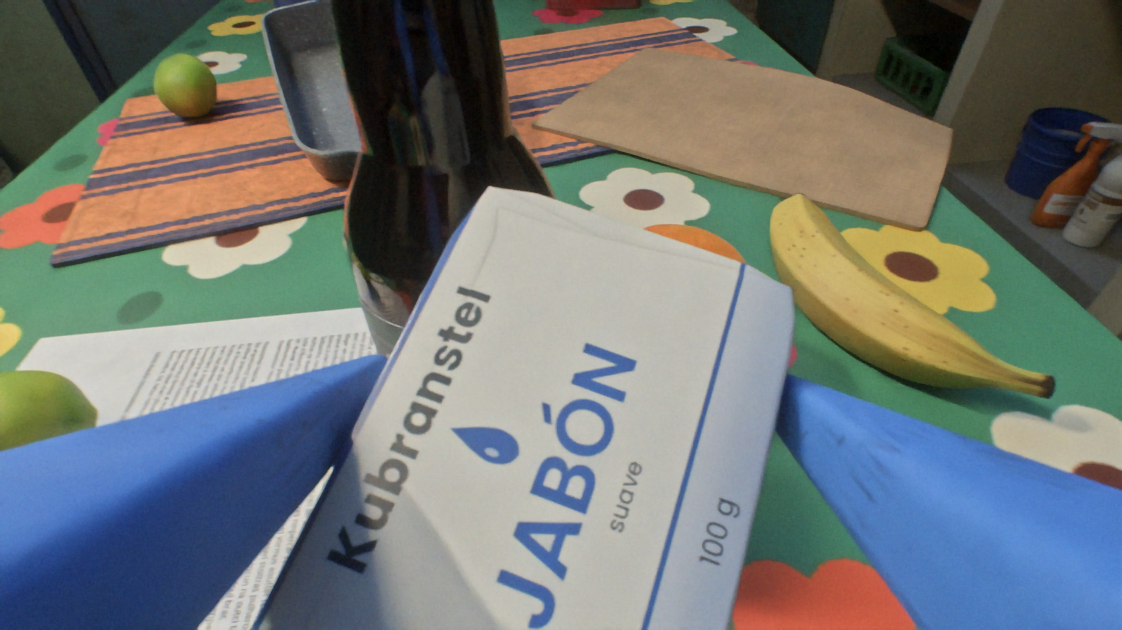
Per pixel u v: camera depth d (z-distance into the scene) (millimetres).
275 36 474
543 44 639
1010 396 269
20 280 362
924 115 2021
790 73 546
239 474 63
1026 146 1580
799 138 452
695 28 673
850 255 292
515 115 506
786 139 452
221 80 605
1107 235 1481
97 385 294
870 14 2169
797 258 303
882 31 2216
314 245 379
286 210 405
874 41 2239
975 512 54
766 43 628
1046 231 1502
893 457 67
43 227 407
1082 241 1438
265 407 74
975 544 52
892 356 264
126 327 326
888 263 344
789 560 217
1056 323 303
